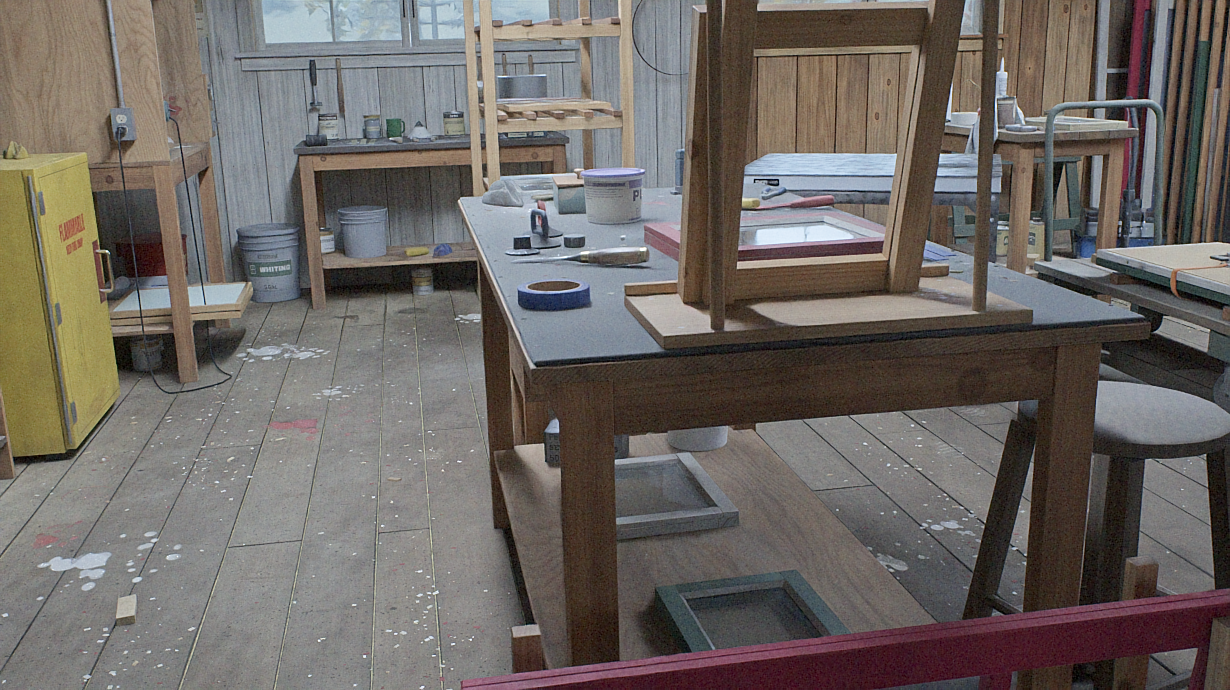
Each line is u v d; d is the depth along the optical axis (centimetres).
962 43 649.0
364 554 285.7
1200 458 335.8
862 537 288.2
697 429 287.1
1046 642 116.8
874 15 136.4
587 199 234.3
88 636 248.3
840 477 328.2
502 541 291.2
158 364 463.4
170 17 495.1
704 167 141.9
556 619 205.5
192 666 235.1
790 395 142.8
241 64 581.4
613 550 143.2
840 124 649.4
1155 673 223.3
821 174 384.2
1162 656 229.2
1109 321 144.0
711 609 207.7
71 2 401.8
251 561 283.5
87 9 403.2
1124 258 414.6
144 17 407.3
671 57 622.3
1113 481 175.8
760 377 141.5
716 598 207.6
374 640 243.7
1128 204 547.2
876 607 206.9
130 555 288.5
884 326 139.1
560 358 132.2
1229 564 186.5
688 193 143.5
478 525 301.4
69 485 337.7
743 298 152.0
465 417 391.4
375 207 592.3
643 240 211.9
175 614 257.2
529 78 563.1
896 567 271.2
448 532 297.5
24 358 347.5
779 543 234.5
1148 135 631.1
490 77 369.6
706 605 207.5
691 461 272.4
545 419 308.3
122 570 280.1
